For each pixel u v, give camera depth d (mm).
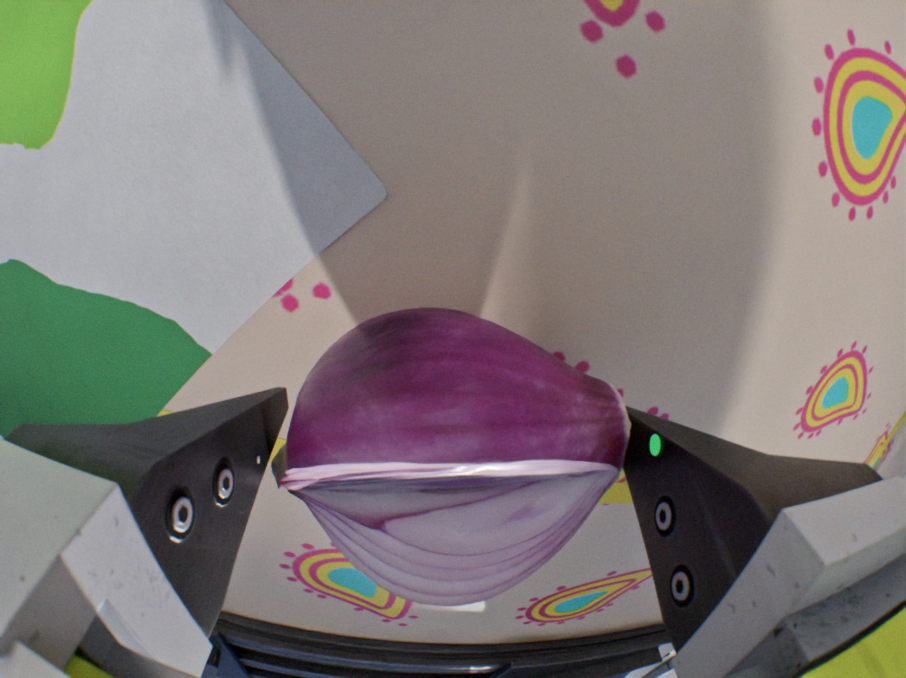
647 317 119
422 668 234
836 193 97
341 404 67
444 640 248
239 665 236
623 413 83
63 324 103
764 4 66
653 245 107
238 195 91
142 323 106
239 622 218
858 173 92
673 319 120
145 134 78
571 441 70
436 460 59
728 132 89
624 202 100
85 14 54
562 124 89
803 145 89
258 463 81
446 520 90
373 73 80
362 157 91
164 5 60
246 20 68
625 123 89
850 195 97
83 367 112
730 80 81
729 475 52
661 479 73
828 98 79
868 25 60
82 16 54
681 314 119
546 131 90
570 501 89
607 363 126
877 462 208
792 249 108
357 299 110
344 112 84
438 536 89
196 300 105
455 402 63
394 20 74
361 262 104
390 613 215
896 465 227
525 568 87
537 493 90
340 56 77
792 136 88
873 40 63
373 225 100
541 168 95
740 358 131
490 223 101
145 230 92
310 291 107
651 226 104
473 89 84
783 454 169
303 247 100
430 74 81
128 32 62
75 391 118
